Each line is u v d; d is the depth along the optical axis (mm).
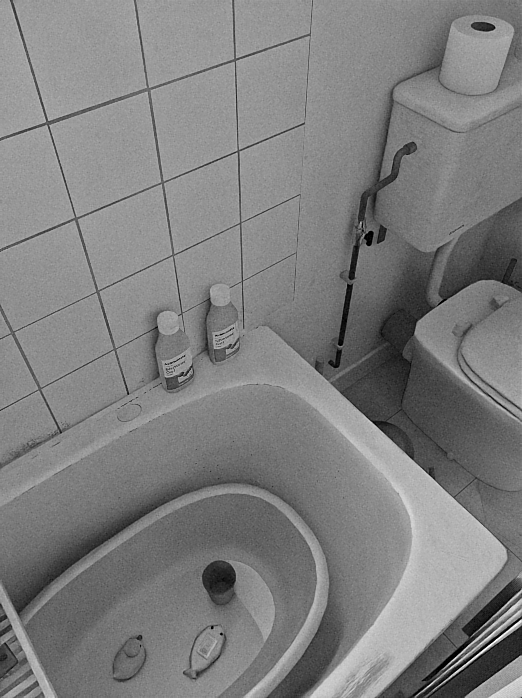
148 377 1203
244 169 1011
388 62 1077
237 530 1385
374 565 1182
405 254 1599
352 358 1806
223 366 1251
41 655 1186
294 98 982
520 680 416
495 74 1053
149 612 1325
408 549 1005
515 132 1163
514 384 1333
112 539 1227
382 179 1248
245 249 1147
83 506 1201
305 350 1574
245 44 856
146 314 1081
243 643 1283
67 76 721
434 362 1465
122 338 1080
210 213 1024
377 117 1156
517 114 1123
